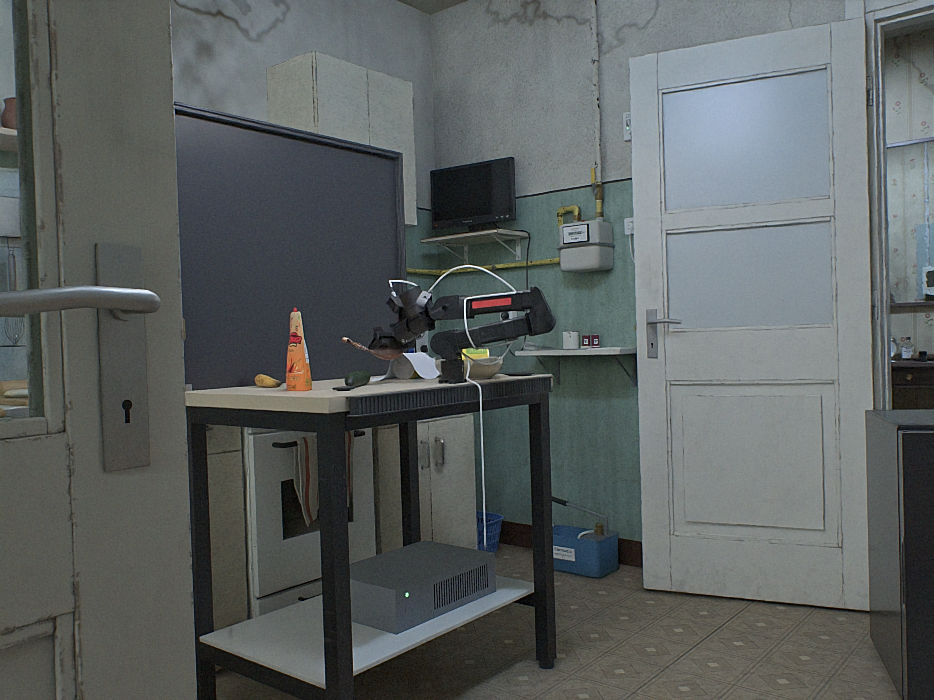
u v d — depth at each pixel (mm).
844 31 2720
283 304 2368
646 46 3268
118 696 658
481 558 2317
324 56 3074
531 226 3658
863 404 2731
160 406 691
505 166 3575
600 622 2744
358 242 2603
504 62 3721
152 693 681
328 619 1751
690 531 2998
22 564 600
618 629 2674
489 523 3569
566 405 3572
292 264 2395
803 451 2818
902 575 2019
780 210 2821
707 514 2960
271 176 2340
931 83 4411
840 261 2747
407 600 2078
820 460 2796
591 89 3436
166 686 692
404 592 2070
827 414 2791
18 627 600
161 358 692
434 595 2158
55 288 562
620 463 3411
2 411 1798
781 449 2848
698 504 2973
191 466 2073
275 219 2350
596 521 3496
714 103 2919
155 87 691
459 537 3229
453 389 1989
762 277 2869
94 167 648
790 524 2843
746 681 2249
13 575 595
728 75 2879
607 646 2532
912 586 1988
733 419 2912
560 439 3599
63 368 630
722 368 2919
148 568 680
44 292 554
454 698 2201
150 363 684
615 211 3384
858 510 2748
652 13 3247
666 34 3212
